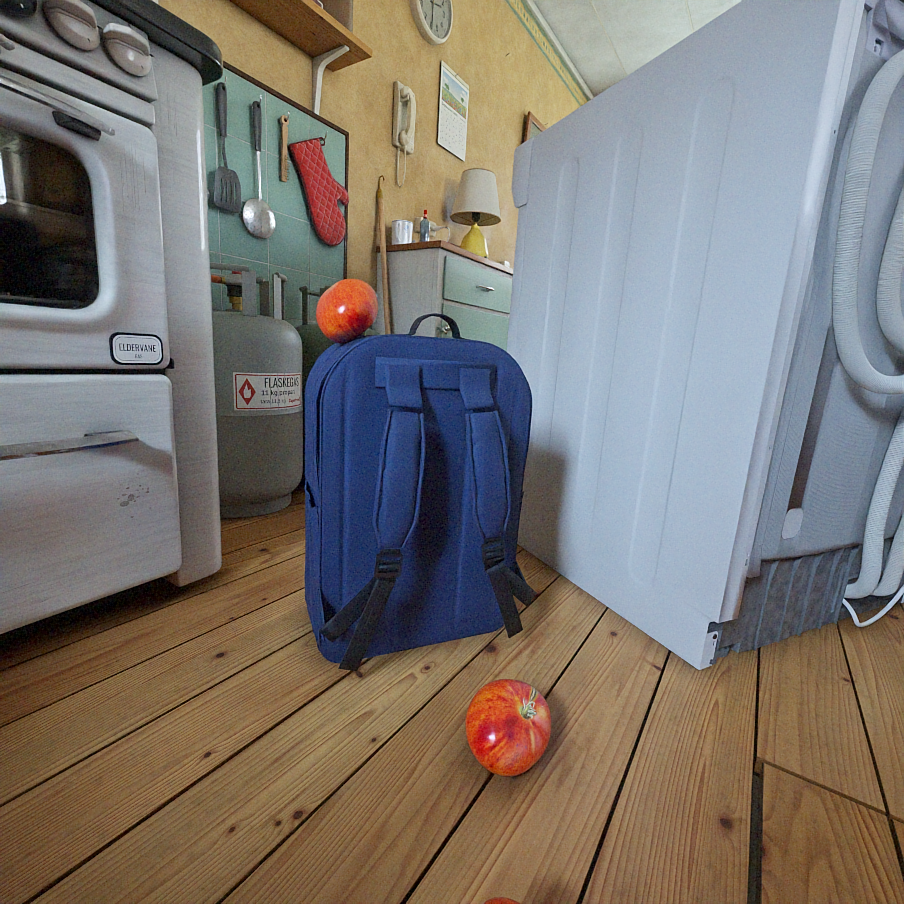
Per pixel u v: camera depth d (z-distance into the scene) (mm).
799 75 534
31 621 582
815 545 719
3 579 552
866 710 615
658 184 710
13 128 504
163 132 643
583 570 889
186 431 737
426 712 565
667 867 407
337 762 490
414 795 458
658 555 734
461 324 1808
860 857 426
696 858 416
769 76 563
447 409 622
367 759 497
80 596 624
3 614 557
